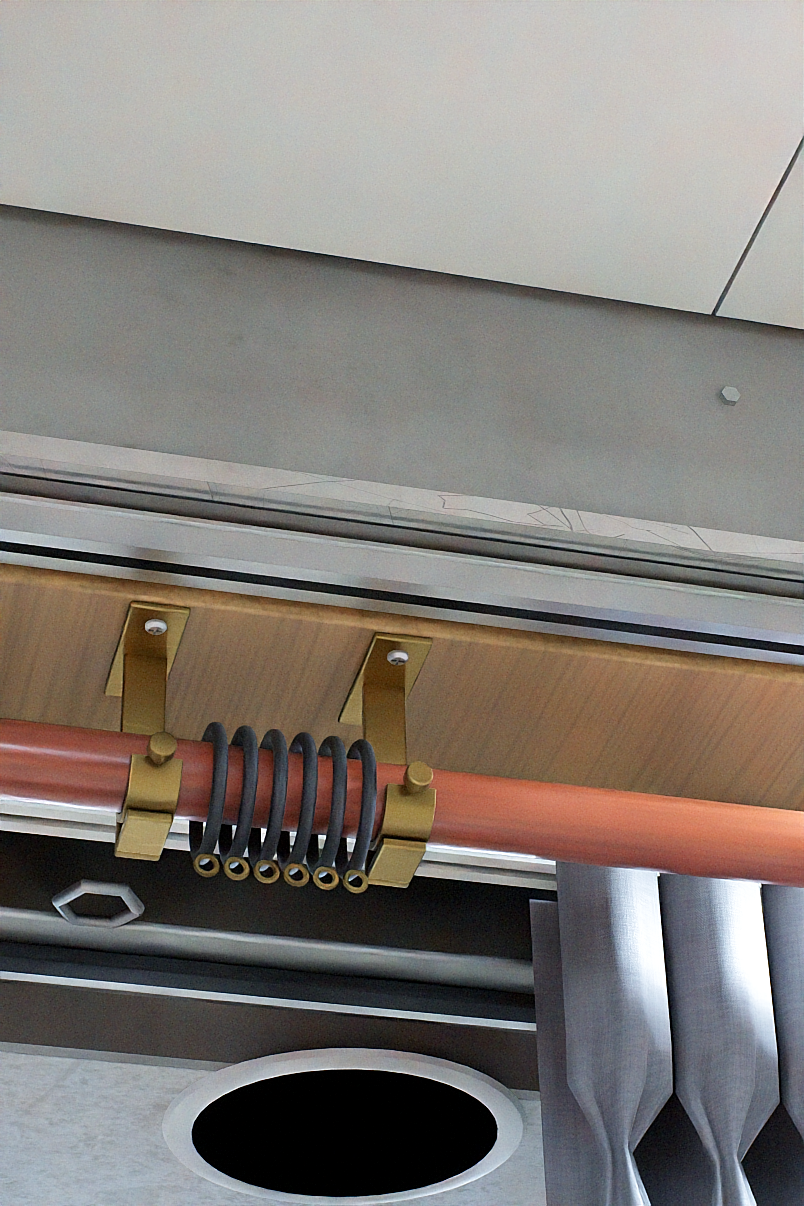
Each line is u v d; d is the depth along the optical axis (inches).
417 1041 52.06
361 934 45.93
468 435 40.40
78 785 37.39
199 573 39.02
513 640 40.29
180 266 41.29
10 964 44.27
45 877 45.06
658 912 42.47
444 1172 54.72
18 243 40.75
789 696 41.50
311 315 41.38
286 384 40.50
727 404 42.46
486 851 38.93
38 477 38.37
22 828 42.65
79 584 38.93
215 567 38.81
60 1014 50.54
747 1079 40.99
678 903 42.72
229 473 38.70
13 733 37.30
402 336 41.60
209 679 40.80
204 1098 51.64
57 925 43.82
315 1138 53.27
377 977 45.48
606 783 43.44
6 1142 53.51
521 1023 46.97
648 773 43.22
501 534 39.68
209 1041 50.99
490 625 40.12
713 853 39.30
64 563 38.66
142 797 37.45
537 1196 56.17
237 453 39.14
